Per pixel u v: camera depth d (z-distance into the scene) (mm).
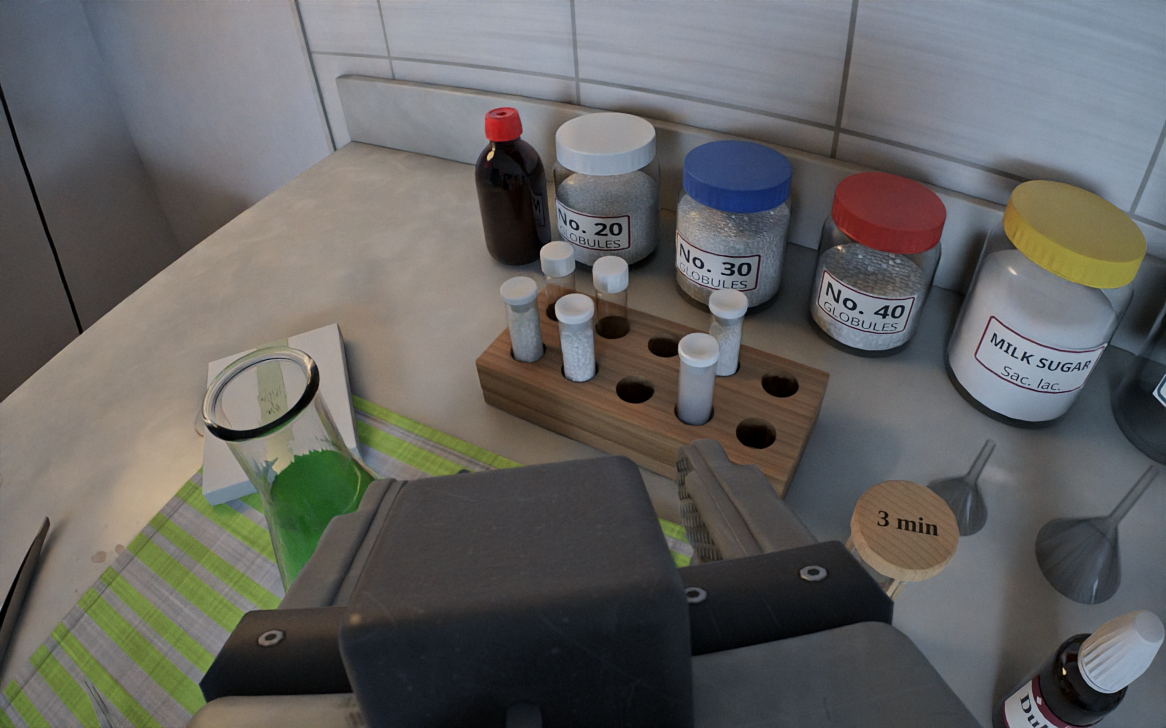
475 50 523
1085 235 283
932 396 367
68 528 325
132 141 946
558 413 350
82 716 245
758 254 391
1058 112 333
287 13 596
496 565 62
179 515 329
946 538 204
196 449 367
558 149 423
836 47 383
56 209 864
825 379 336
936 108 374
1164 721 218
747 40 410
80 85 830
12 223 803
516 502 76
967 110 364
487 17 496
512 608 56
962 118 369
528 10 474
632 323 374
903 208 348
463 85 553
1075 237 281
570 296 326
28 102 764
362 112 617
